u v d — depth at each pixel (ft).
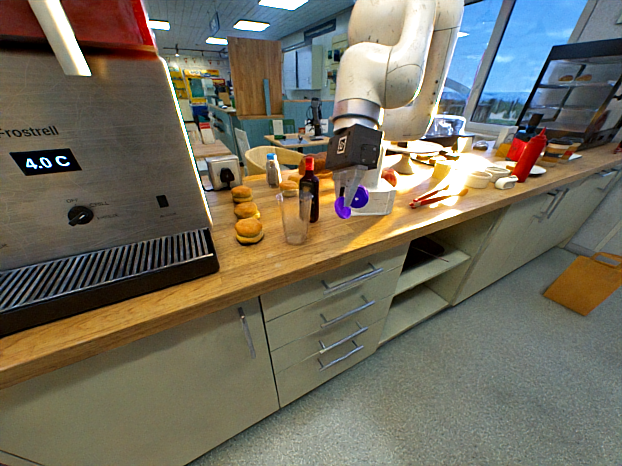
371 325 2.976
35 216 1.241
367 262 2.158
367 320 2.835
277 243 1.803
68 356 1.096
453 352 4.115
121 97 1.164
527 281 5.673
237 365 2.013
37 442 1.421
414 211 2.302
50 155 1.146
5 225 1.203
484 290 5.404
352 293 2.321
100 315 1.219
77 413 1.453
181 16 13.502
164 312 1.239
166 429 1.999
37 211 1.235
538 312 4.877
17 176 1.133
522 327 4.563
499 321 4.678
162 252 1.441
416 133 1.775
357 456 2.936
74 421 1.474
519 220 3.642
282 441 3.055
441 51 1.396
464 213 2.313
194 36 18.627
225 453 2.949
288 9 12.151
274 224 2.057
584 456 2.953
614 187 5.748
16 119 1.041
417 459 2.916
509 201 2.713
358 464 2.873
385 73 0.968
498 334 4.427
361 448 3.001
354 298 2.394
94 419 1.546
